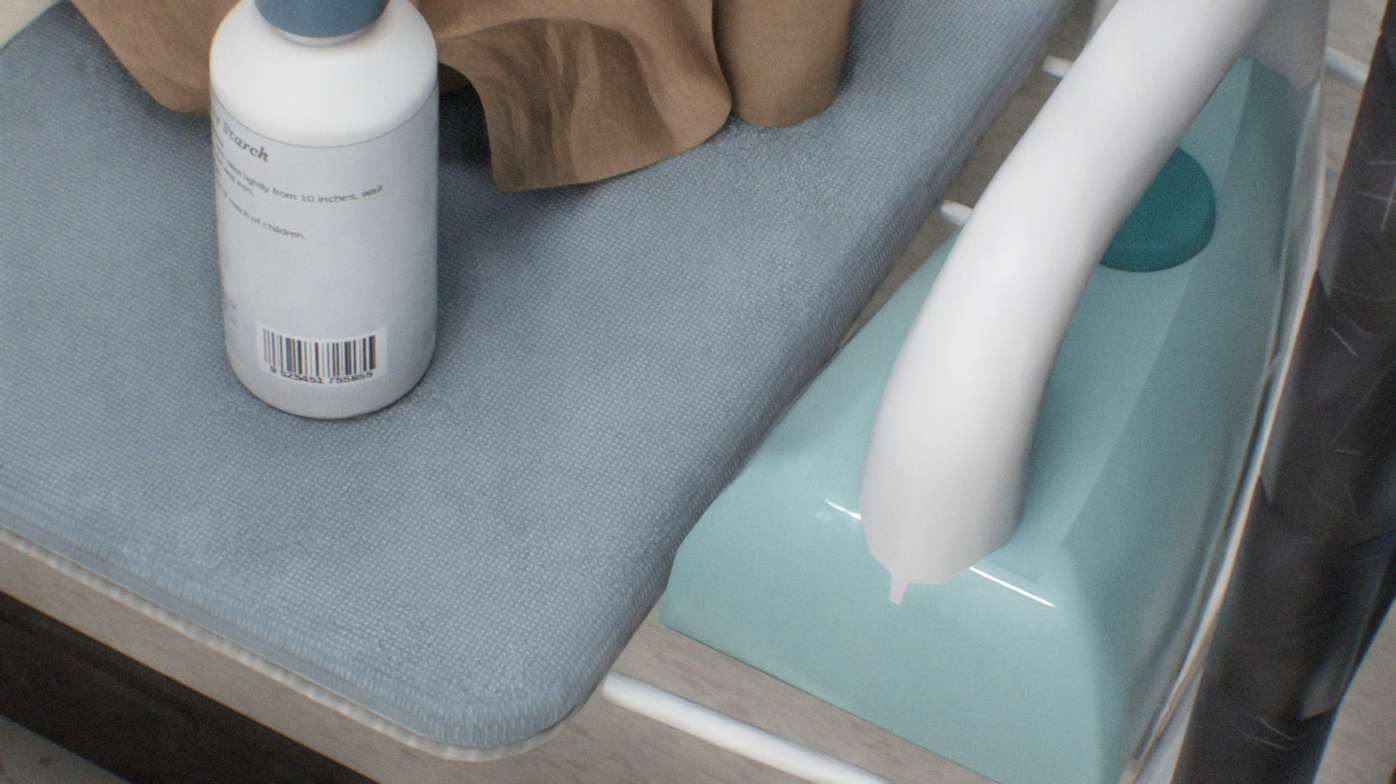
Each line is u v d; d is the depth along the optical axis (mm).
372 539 848
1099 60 791
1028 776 811
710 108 941
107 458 859
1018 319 754
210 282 898
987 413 756
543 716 829
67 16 957
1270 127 885
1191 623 846
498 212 919
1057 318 760
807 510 794
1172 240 839
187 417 869
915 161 942
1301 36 887
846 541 792
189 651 1745
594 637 837
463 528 852
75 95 938
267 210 815
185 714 1777
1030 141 774
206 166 924
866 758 1519
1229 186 864
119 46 925
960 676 798
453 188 924
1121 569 793
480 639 831
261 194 812
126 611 1749
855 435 803
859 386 815
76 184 917
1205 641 1356
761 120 943
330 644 830
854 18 975
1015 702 795
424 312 860
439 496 858
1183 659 855
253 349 857
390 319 848
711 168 934
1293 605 592
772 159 938
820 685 827
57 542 854
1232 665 613
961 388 755
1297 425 565
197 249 905
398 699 827
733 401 883
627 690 847
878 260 926
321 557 844
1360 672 1323
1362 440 558
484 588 841
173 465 859
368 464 863
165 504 851
